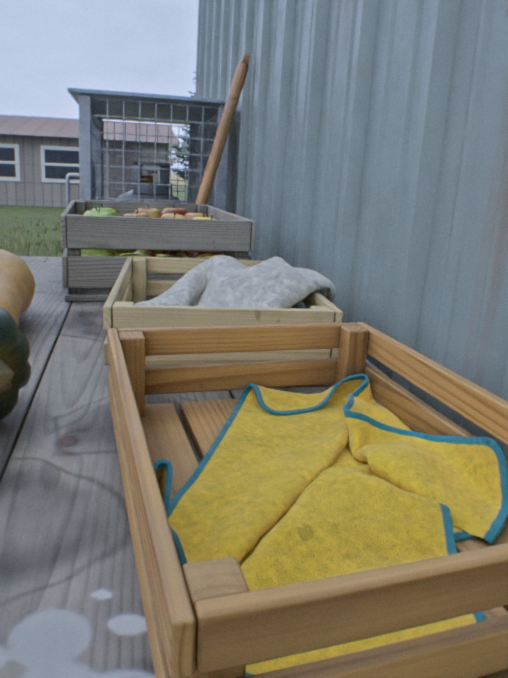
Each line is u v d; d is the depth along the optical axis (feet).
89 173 5.593
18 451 1.500
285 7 3.924
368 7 2.612
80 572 1.065
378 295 2.640
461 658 0.754
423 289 2.233
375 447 1.376
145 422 1.636
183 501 1.212
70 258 3.100
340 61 3.077
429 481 1.285
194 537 1.094
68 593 1.009
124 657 0.880
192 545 1.069
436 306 2.139
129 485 1.081
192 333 1.717
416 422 1.580
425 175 2.129
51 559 1.095
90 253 3.436
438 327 2.104
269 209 4.668
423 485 1.269
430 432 1.517
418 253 2.208
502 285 1.752
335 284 3.018
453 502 1.237
